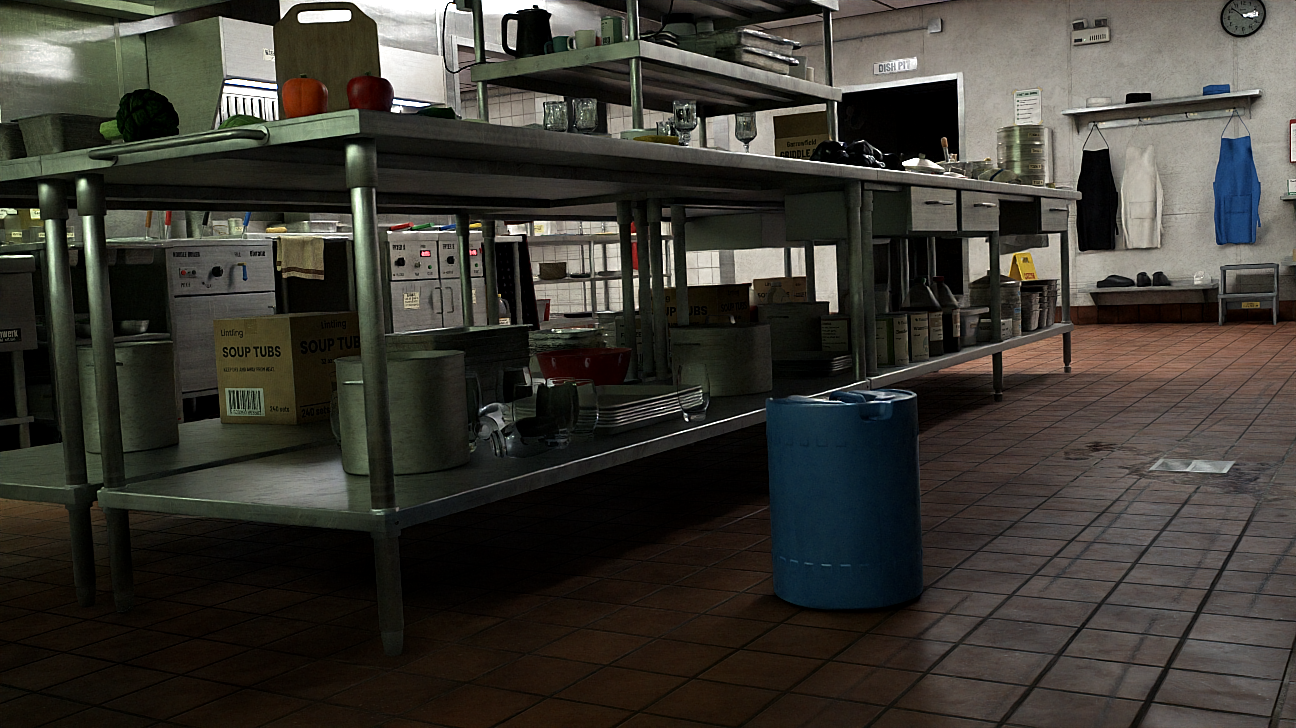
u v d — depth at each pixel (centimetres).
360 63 271.0
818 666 196.2
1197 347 747.8
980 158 1056.1
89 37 608.7
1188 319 982.4
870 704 178.4
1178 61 970.1
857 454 221.2
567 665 202.9
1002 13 1036.0
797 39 1132.0
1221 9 951.3
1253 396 503.5
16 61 576.8
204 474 262.3
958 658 196.7
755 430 475.7
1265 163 945.2
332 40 270.4
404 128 207.5
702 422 307.8
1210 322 968.8
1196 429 423.0
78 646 228.0
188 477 259.2
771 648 206.5
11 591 273.5
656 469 395.4
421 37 812.5
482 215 473.4
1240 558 249.6
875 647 204.3
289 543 309.8
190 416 634.9
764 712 177.3
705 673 195.5
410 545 300.5
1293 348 709.5
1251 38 942.5
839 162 425.2
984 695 179.7
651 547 285.5
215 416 628.7
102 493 247.3
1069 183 1020.4
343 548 300.9
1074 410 487.8
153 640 229.5
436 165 271.1
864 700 180.1
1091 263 1017.1
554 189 398.7
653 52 446.0
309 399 349.9
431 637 222.5
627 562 272.0
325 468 262.3
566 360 353.2
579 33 460.9
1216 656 191.6
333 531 322.1
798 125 532.5
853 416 220.6
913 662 195.8
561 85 528.6
